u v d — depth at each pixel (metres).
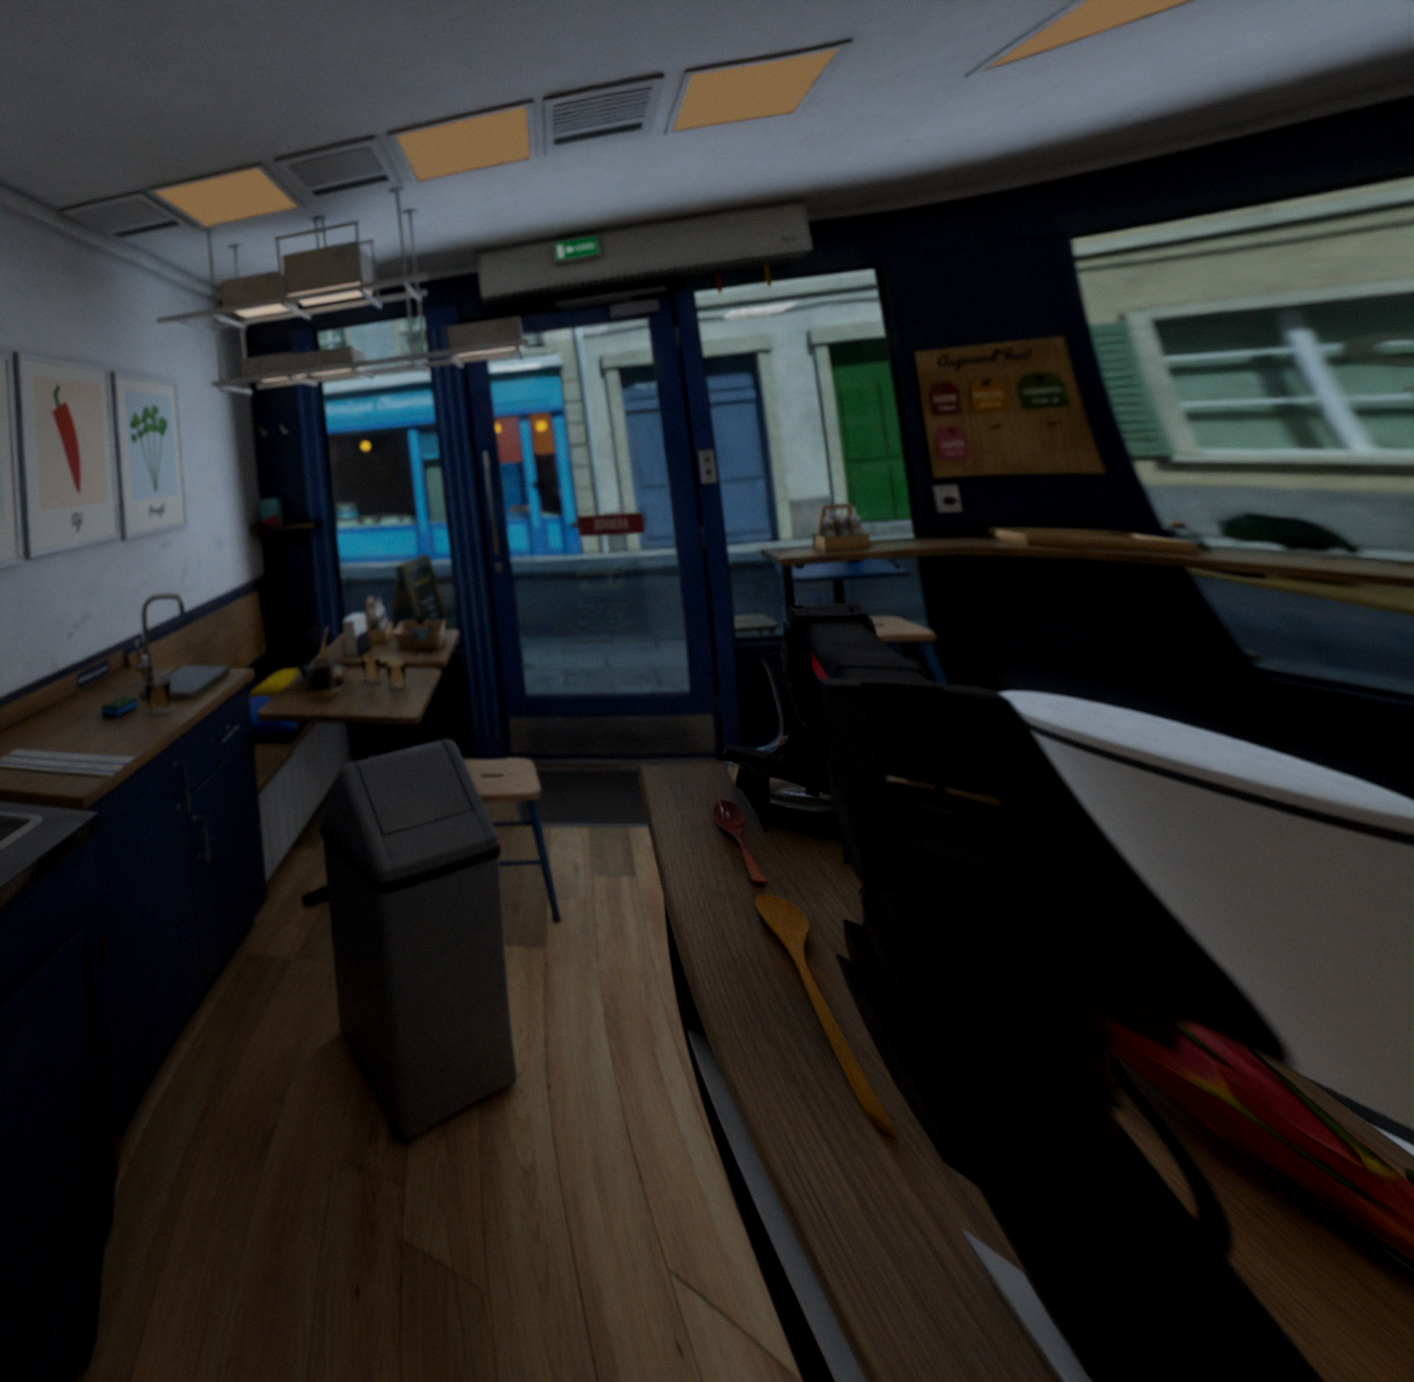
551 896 2.467
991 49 2.113
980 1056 0.525
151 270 3.445
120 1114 1.699
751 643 3.554
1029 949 0.420
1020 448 3.220
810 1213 0.600
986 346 3.270
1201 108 2.928
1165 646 3.130
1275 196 3.163
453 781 1.954
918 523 3.370
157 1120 1.819
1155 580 3.067
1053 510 3.199
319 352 2.954
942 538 3.222
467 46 1.886
